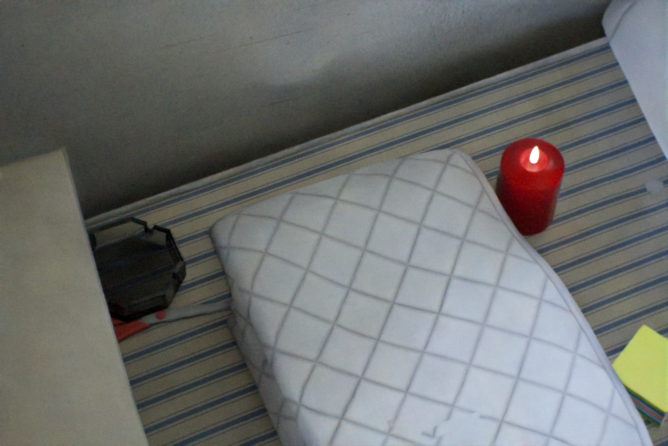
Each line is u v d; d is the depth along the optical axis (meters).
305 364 1.512
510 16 1.952
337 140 1.824
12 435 1.273
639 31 1.651
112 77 1.710
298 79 1.865
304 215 1.620
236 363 1.653
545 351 1.523
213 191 1.780
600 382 1.519
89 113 1.745
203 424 1.614
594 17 2.040
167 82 1.759
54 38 1.616
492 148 1.817
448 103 1.858
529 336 1.533
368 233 1.605
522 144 1.696
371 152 1.811
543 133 1.831
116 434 1.319
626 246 1.746
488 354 1.518
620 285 1.717
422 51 1.931
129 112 1.775
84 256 1.451
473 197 1.647
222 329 1.676
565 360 1.519
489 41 1.978
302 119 1.940
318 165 1.800
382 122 1.840
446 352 1.519
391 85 1.964
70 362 1.340
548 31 2.019
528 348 1.524
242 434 1.608
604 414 1.499
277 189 1.780
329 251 1.593
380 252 1.594
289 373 1.509
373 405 1.486
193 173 1.934
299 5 1.748
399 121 1.841
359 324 1.544
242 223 1.624
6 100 1.665
